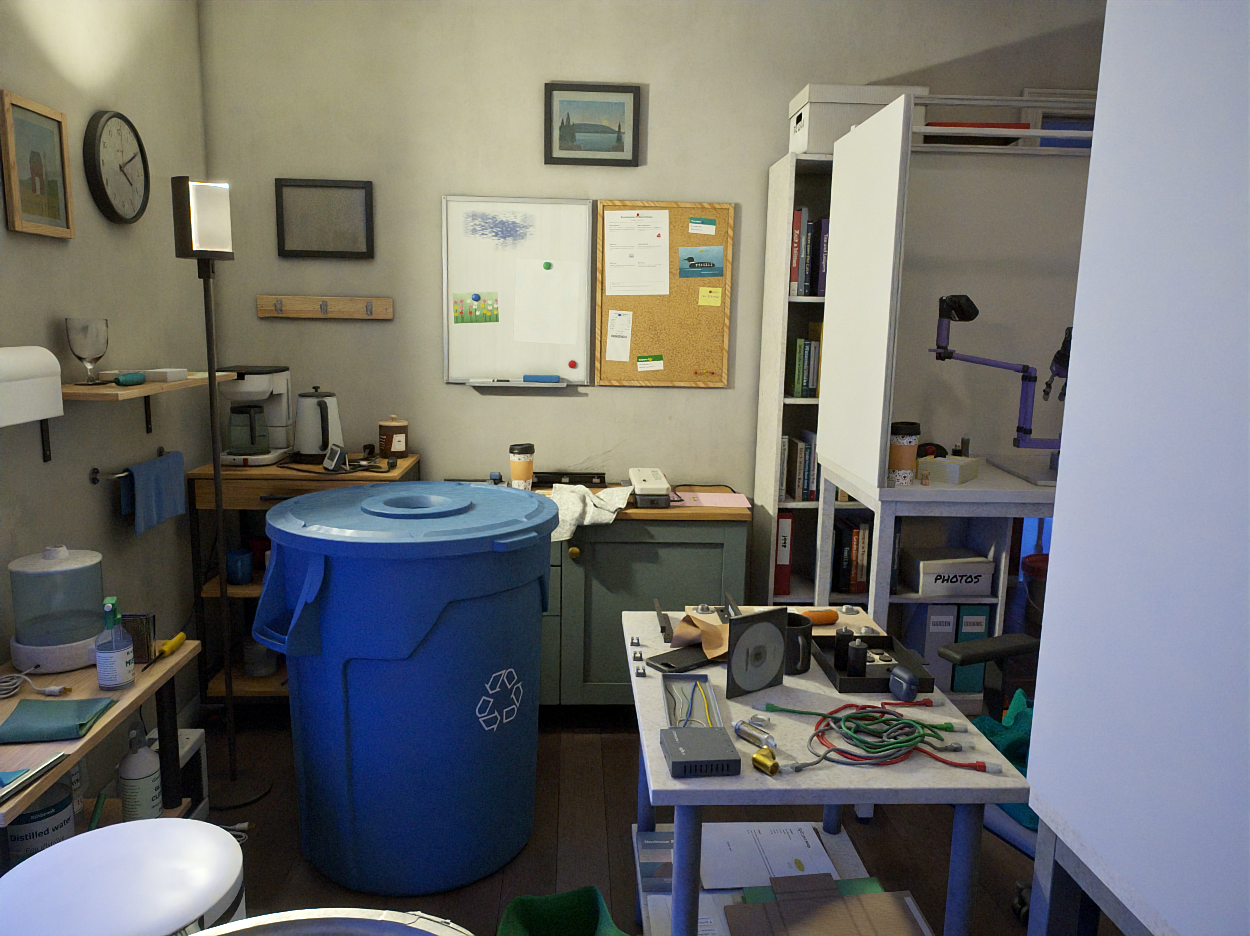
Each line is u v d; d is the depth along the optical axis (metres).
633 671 1.612
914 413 2.824
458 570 1.927
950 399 2.821
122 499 2.337
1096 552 1.006
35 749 1.531
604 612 2.808
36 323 2.027
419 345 3.083
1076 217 2.741
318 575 1.901
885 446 2.231
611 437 3.168
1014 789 1.238
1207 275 0.839
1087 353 1.026
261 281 3.023
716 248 3.065
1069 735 1.055
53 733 1.559
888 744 1.321
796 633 1.594
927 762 1.301
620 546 2.775
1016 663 3.571
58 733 1.560
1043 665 1.112
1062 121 3.101
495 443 3.152
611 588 2.796
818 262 2.833
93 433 2.274
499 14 2.920
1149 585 0.916
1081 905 1.687
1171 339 0.887
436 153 2.982
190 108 2.823
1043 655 1.112
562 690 2.835
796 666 1.594
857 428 2.408
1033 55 3.023
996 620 3.033
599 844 2.290
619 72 2.968
